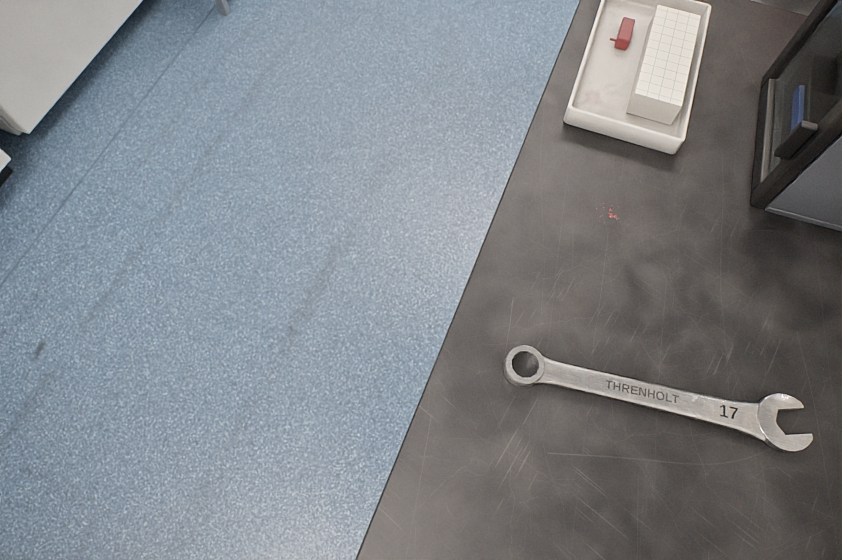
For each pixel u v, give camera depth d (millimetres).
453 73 1627
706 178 469
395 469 373
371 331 1309
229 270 1368
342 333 1306
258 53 1653
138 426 1215
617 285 428
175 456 1191
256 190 1461
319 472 1181
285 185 1467
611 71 511
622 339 411
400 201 1451
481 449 379
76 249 1387
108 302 1331
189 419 1223
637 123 488
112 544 1121
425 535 357
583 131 487
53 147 1511
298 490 1166
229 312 1324
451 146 1522
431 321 1320
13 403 1232
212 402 1238
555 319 417
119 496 1157
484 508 364
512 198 459
